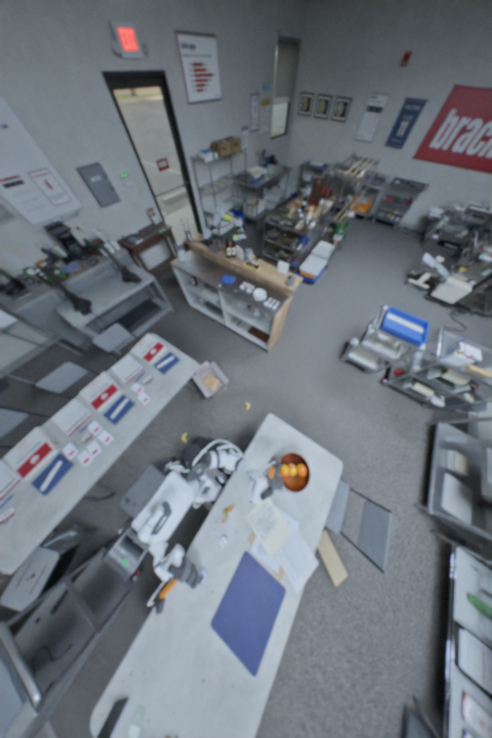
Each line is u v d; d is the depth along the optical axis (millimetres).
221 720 794
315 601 1442
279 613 950
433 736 1141
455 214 3602
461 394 1836
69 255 2130
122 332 1920
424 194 4119
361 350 2459
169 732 776
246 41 2716
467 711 1062
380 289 3411
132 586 1342
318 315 3022
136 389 1529
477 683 1129
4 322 1780
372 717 1194
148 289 2875
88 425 1380
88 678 1239
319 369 2505
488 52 2717
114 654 1291
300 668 1282
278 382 2388
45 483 1174
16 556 1027
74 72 1661
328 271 3646
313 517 1150
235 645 894
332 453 1981
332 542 1619
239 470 971
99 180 2097
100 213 2309
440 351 1692
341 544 1614
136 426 1393
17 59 1427
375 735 1163
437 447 1864
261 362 2534
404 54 3077
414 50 3007
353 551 1594
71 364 1629
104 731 723
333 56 3466
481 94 2964
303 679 1260
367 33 3120
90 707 1185
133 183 2437
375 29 3057
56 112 1687
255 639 905
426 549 1613
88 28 1610
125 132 2131
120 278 2239
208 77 2540
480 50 2737
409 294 3364
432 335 2877
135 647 884
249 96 3194
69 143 1837
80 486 1196
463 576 1366
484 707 1090
